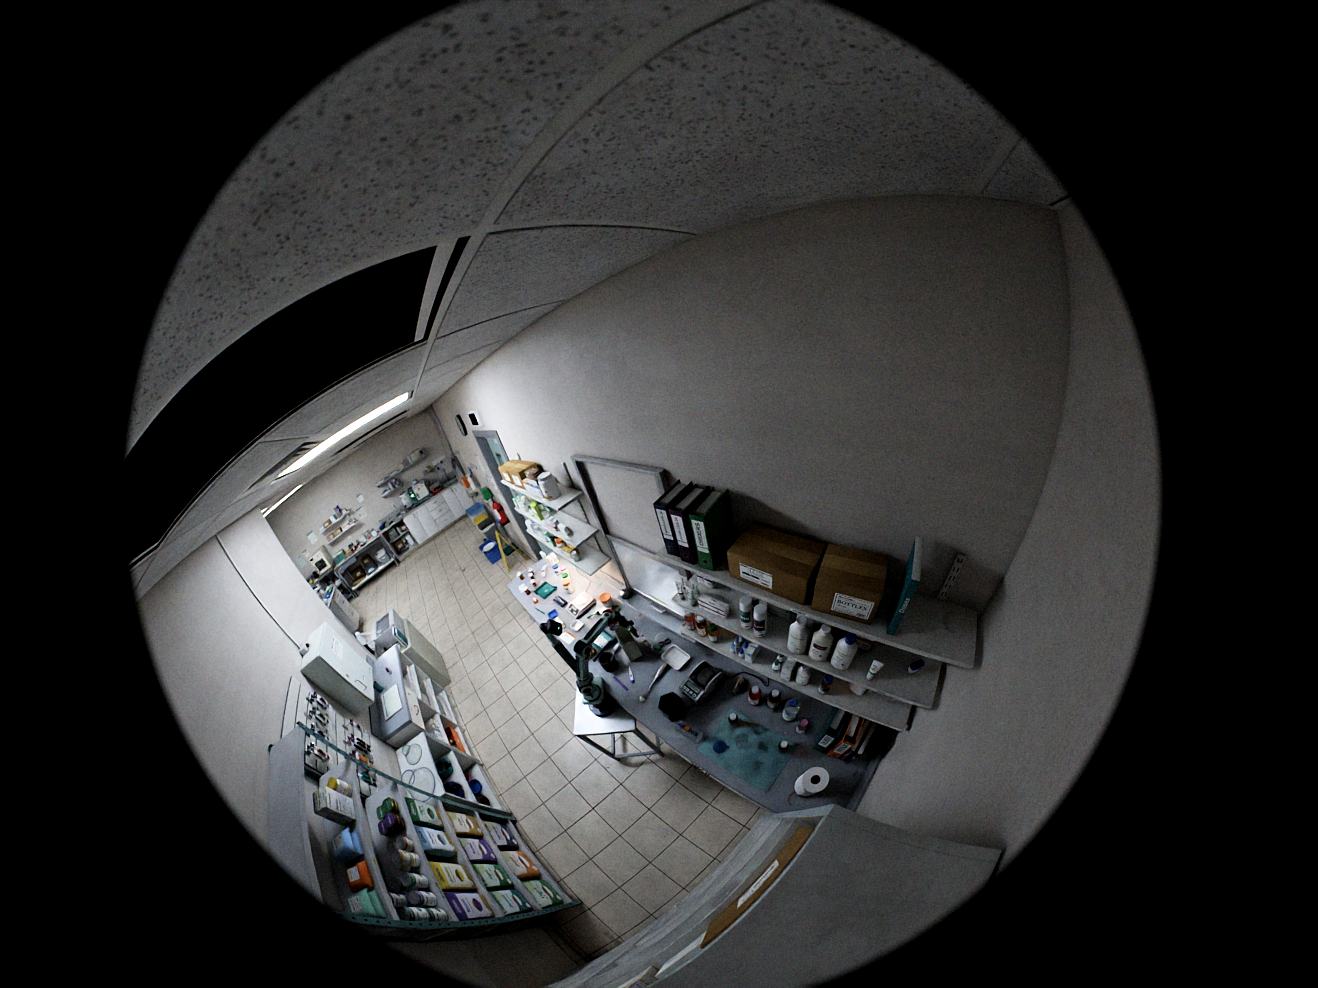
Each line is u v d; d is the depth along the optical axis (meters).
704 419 0.903
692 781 1.510
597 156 0.186
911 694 0.559
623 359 0.998
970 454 0.394
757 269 0.543
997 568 0.399
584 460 1.495
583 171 0.210
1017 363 0.237
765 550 0.827
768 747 1.010
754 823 1.114
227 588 0.534
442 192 0.152
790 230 0.438
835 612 0.668
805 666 0.892
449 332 0.713
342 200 0.081
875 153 0.144
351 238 0.130
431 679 2.342
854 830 0.152
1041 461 0.252
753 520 0.973
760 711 1.185
